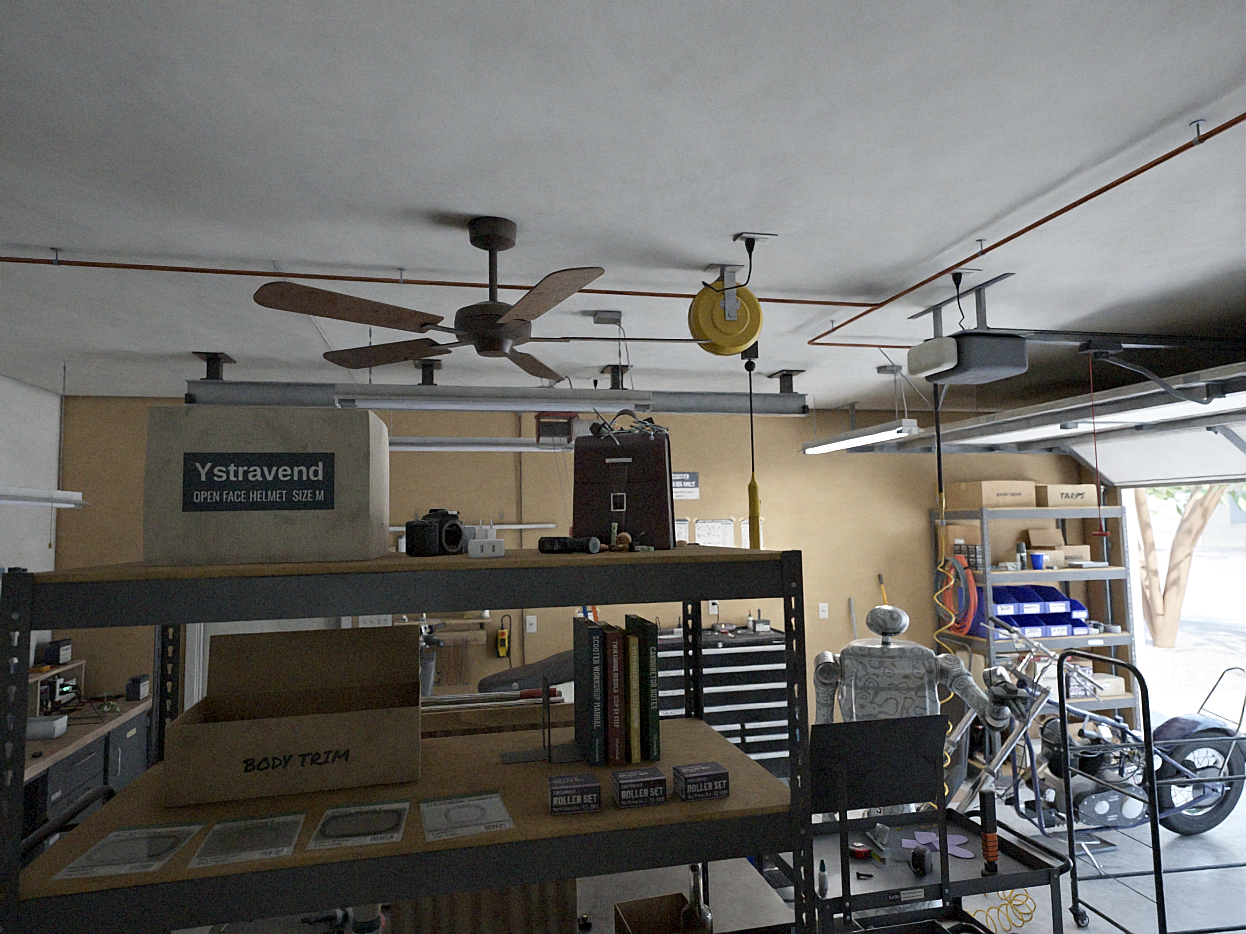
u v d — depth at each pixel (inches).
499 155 69.81
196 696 188.36
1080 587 247.87
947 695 223.61
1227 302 123.70
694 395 169.97
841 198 80.53
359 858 45.31
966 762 213.98
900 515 235.40
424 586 47.21
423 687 146.10
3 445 163.20
